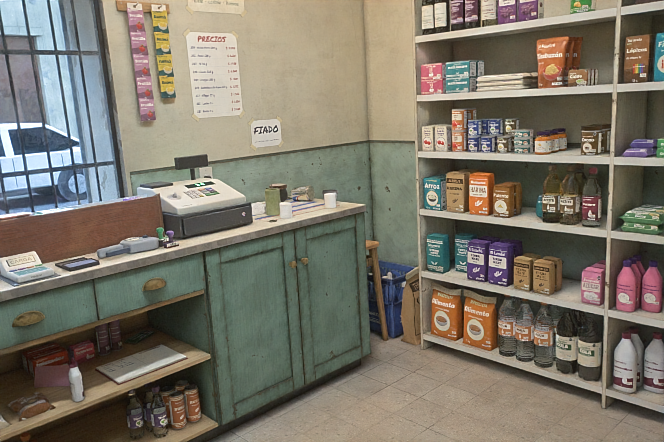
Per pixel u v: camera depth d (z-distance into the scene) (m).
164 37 2.913
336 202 3.305
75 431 2.722
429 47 3.308
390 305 3.721
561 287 3.075
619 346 2.771
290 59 3.503
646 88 2.466
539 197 3.097
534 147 2.975
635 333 2.799
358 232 3.194
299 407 3.004
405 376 3.264
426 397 3.031
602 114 2.938
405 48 3.692
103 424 2.765
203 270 2.555
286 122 3.533
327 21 3.668
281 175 3.549
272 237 2.794
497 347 3.323
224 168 3.271
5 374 2.581
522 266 3.033
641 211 2.622
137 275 2.351
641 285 2.755
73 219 2.397
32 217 2.292
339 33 3.747
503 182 3.381
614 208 2.663
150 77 2.887
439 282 3.615
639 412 2.802
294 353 2.970
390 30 3.749
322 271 3.052
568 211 2.807
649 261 2.668
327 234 3.048
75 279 2.175
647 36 2.447
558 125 3.101
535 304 3.380
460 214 3.214
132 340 2.833
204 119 3.154
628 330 2.937
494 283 3.170
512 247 3.119
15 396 2.377
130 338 2.858
